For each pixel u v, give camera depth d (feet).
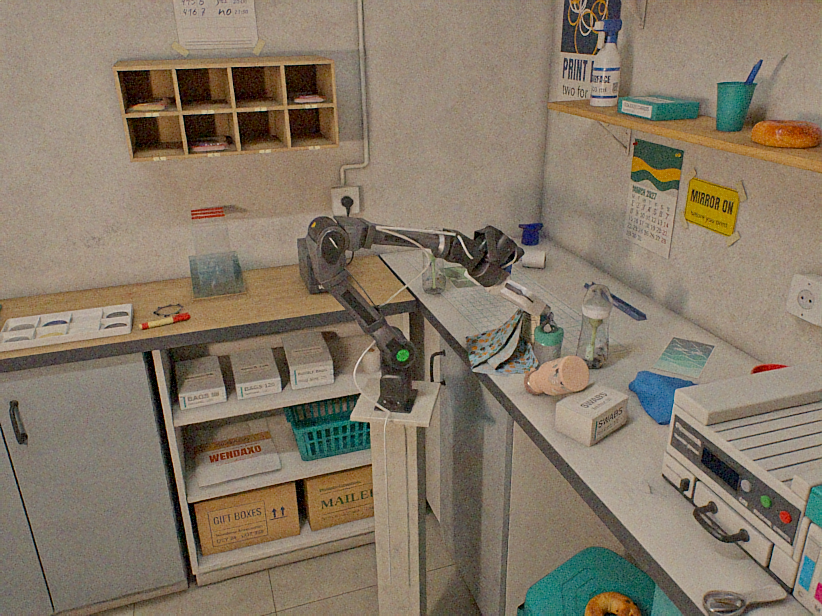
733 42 4.977
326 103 6.056
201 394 6.397
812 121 4.458
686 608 3.148
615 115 5.439
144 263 6.821
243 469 6.898
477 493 5.995
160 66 5.537
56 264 6.574
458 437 6.267
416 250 7.642
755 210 4.991
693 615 3.107
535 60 7.298
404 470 4.878
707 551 3.376
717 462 3.419
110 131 6.290
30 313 6.211
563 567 5.328
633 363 5.139
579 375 4.372
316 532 7.304
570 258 7.302
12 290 6.541
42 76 5.973
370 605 6.855
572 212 7.356
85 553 6.346
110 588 6.569
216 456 7.108
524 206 7.915
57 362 5.544
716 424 3.498
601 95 5.889
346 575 7.219
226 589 7.085
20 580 6.245
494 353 5.188
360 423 7.669
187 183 6.663
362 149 7.072
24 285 6.557
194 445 7.304
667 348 5.349
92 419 5.886
